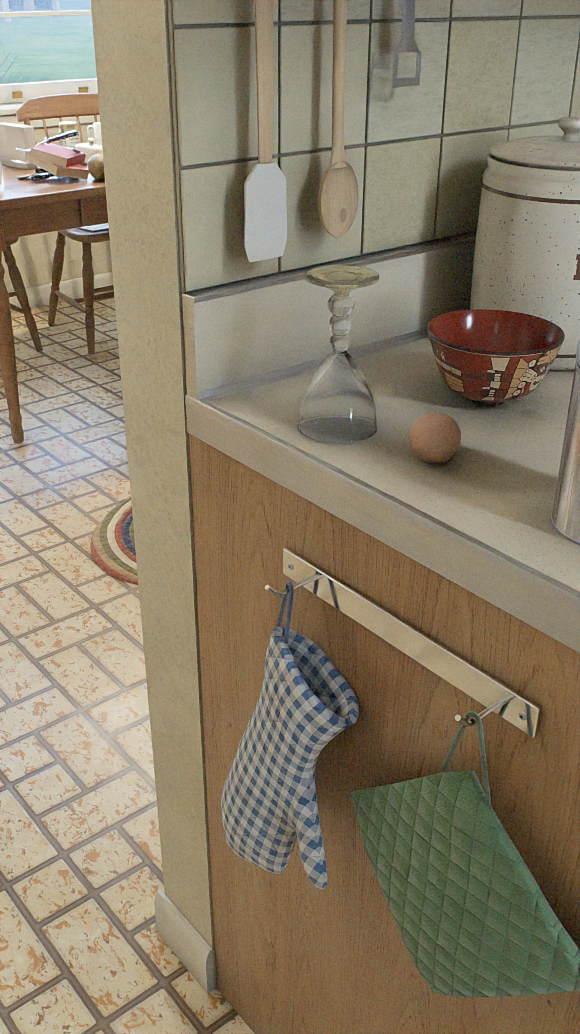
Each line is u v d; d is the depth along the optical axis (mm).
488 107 1050
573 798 702
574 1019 779
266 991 1254
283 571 901
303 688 850
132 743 1843
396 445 847
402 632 790
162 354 956
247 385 965
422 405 927
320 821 1004
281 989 1215
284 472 857
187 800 1254
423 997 952
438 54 976
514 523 727
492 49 1020
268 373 980
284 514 880
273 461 864
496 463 817
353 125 941
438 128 1015
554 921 722
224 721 1105
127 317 987
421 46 958
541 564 676
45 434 3086
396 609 795
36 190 2720
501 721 737
